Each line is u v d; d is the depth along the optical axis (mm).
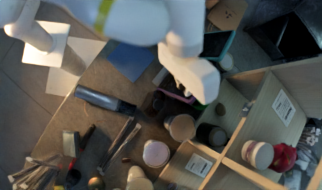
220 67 674
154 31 258
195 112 776
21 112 1370
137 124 709
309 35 614
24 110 1379
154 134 732
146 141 705
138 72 717
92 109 678
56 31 775
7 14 203
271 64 891
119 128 700
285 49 813
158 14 245
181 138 602
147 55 727
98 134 680
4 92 1330
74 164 652
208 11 808
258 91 514
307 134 726
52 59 769
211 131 648
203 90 354
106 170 682
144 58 725
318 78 387
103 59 693
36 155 615
